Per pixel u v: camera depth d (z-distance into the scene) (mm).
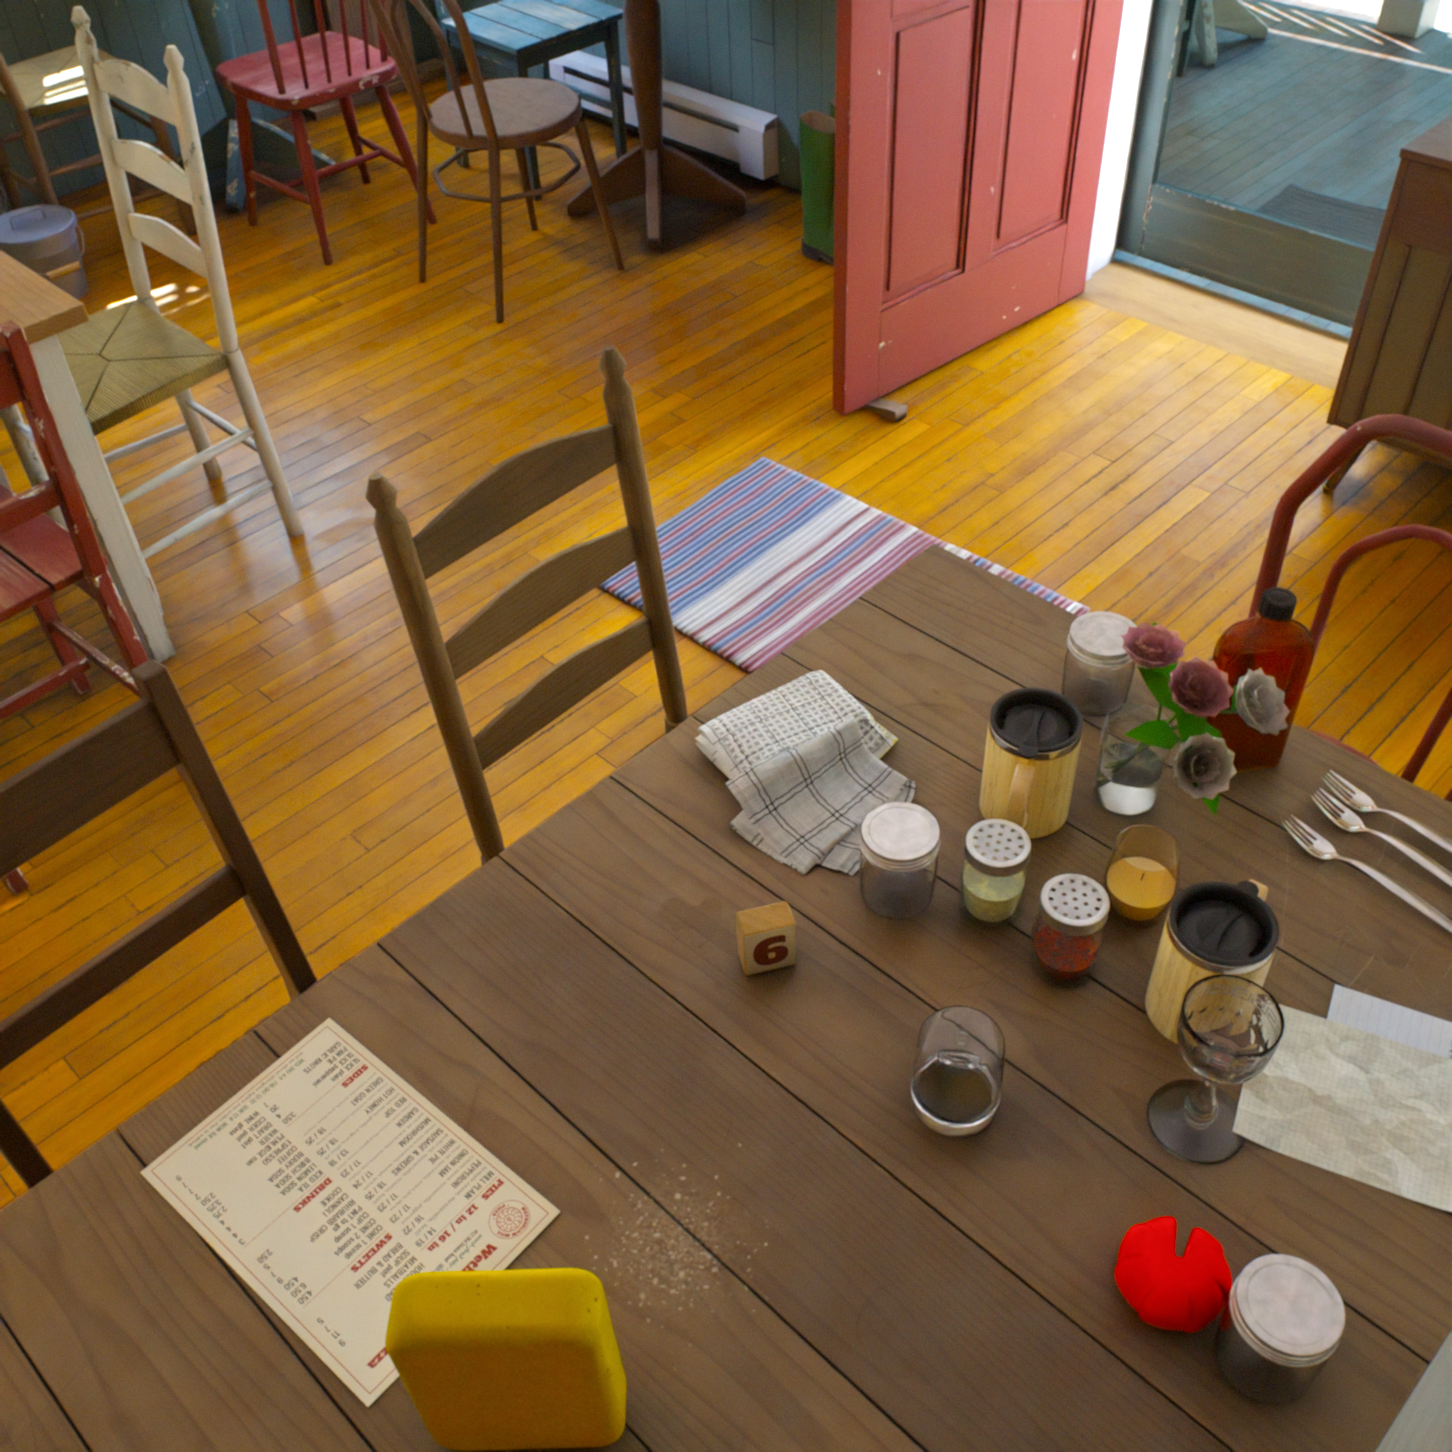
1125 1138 1194
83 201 4494
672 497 3201
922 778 1501
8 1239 1171
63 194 4534
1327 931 1338
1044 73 3247
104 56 4109
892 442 3323
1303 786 1470
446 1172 1196
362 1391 1069
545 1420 991
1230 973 1173
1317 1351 971
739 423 3409
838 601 2903
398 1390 1071
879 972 1325
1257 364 3501
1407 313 2755
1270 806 1453
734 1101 1235
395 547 1536
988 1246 1132
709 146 4411
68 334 2917
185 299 3988
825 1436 1035
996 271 3490
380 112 4924
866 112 2937
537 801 2545
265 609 2973
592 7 4236
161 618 2815
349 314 3884
